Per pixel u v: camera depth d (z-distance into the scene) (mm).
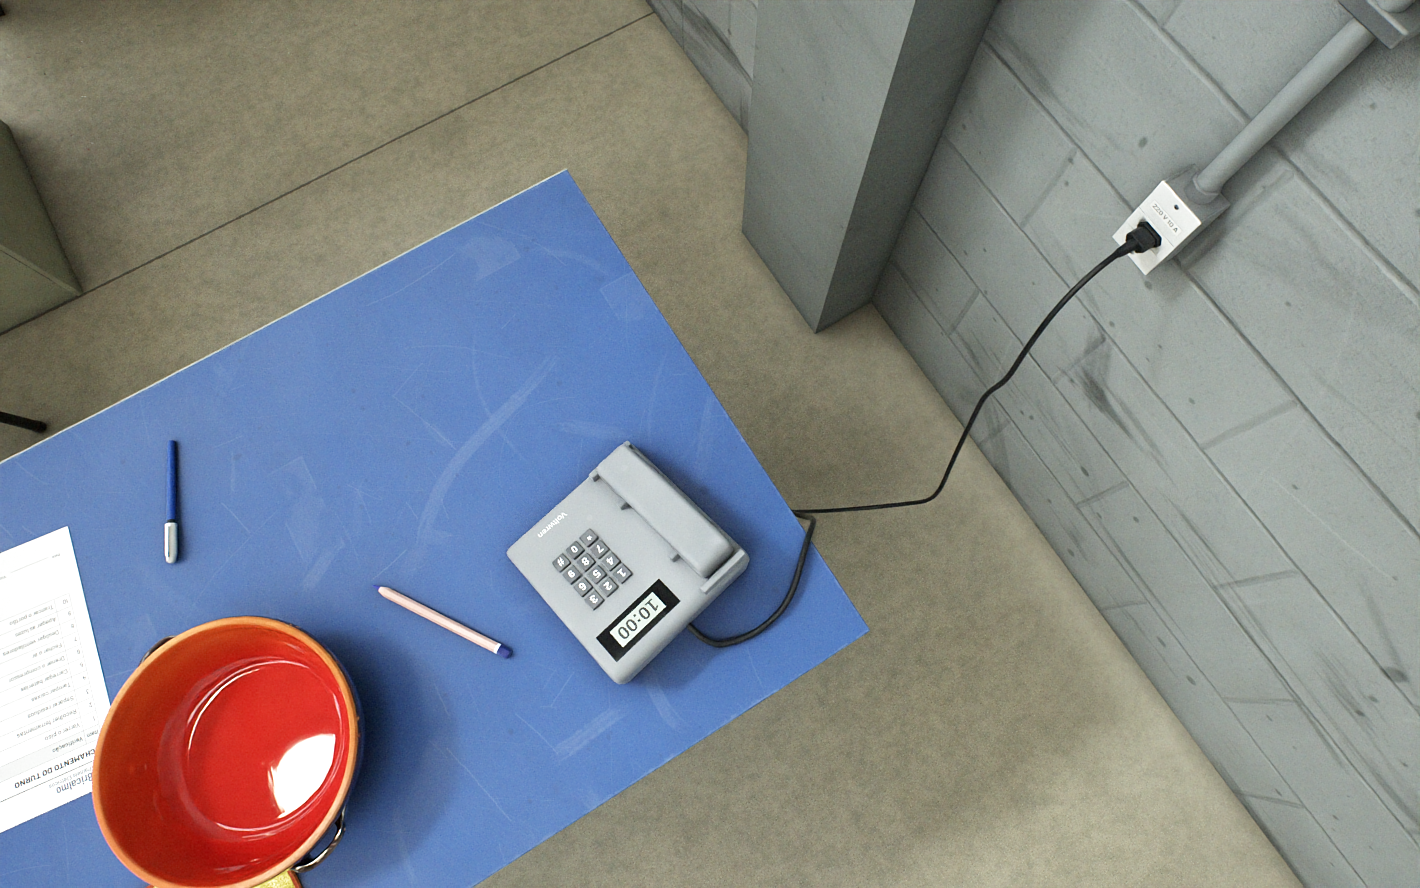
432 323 1028
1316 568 1050
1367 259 779
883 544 1689
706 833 1529
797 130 1366
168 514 945
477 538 949
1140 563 1417
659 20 2077
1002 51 1064
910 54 1020
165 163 1954
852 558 1681
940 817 1537
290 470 972
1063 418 1395
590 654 911
